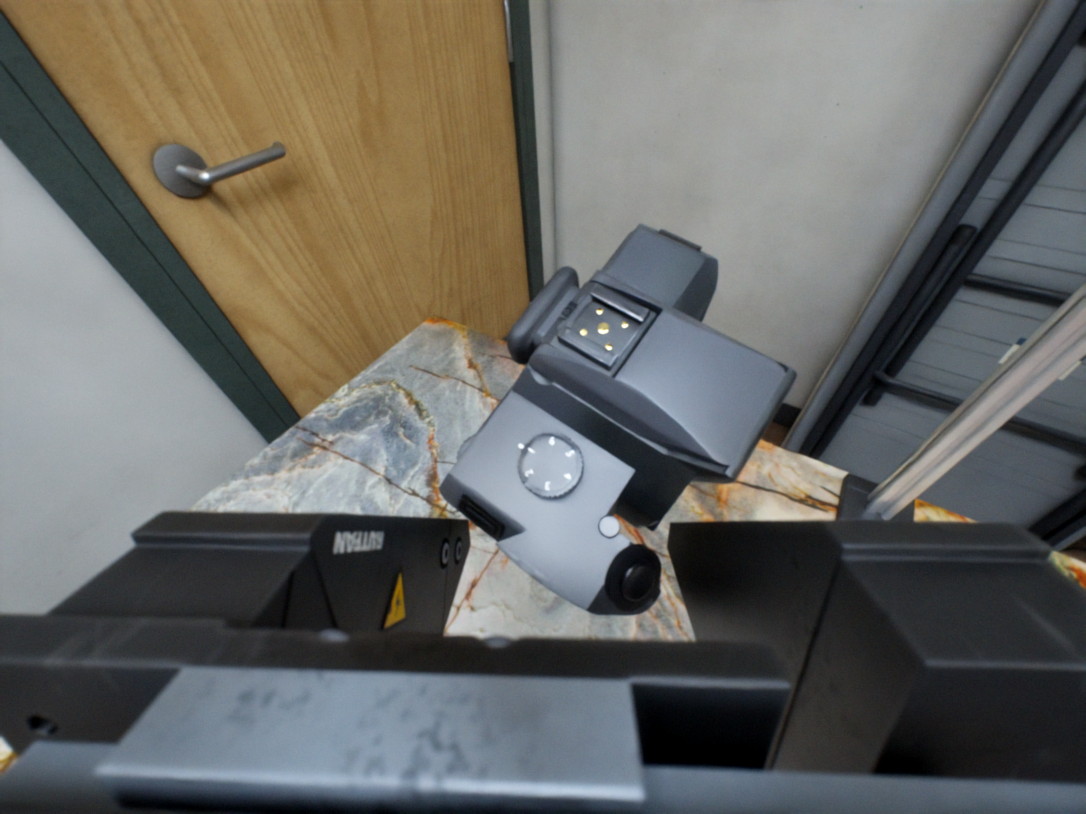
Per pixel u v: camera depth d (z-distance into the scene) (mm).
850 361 1022
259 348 796
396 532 85
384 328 1029
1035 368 268
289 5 638
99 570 713
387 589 81
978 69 771
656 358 116
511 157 1174
